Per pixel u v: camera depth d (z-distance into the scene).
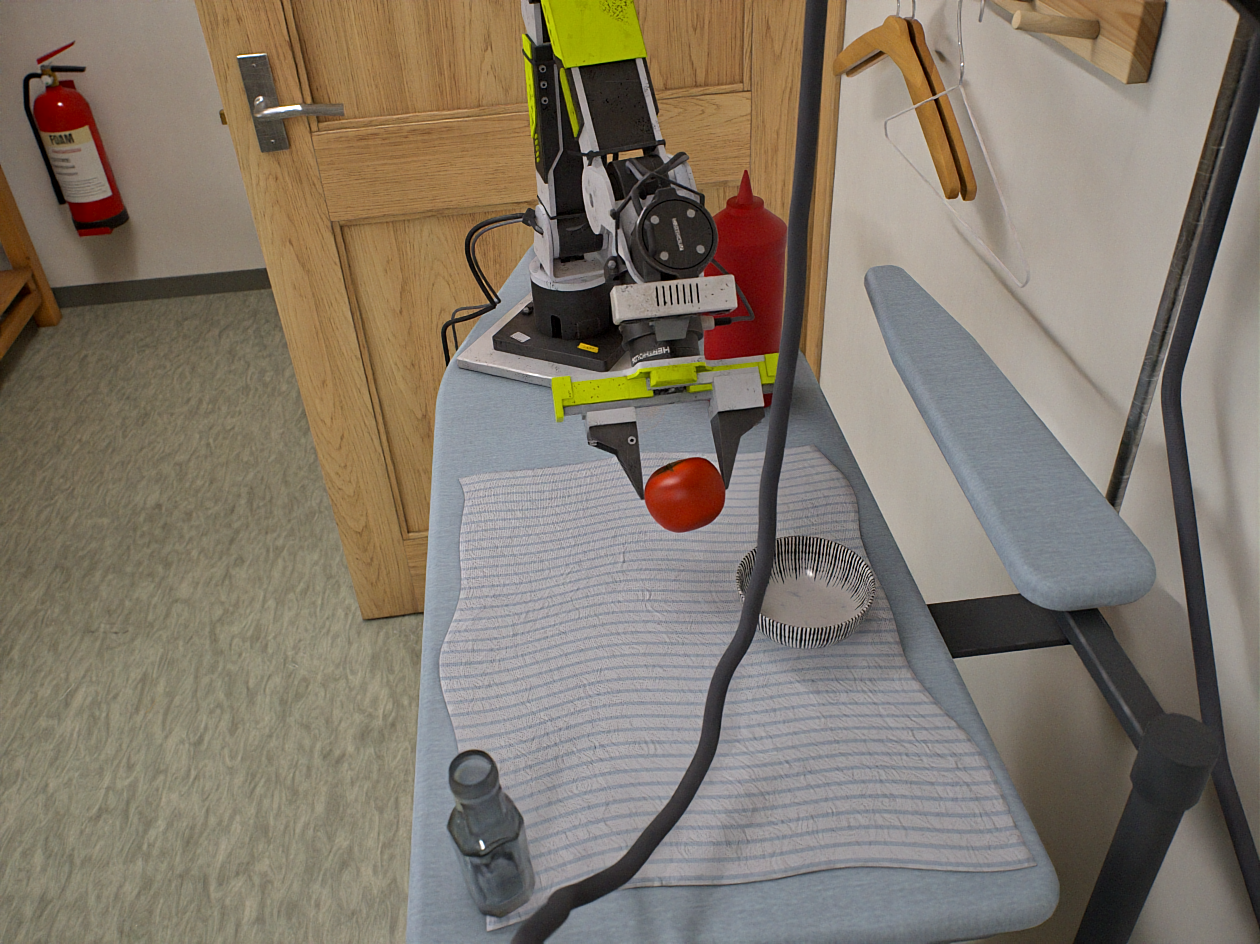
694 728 0.765
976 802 0.704
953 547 1.333
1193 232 0.714
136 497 2.564
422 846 0.699
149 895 1.707
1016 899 0.651
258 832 1.793
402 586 2.140
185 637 2.173
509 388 1.145
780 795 0.716
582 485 1.000
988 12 1.075
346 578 2.295
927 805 0.705
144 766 1.915
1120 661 0.694
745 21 1.597
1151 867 0.674
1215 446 0.779
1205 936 0.859
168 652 2.141
